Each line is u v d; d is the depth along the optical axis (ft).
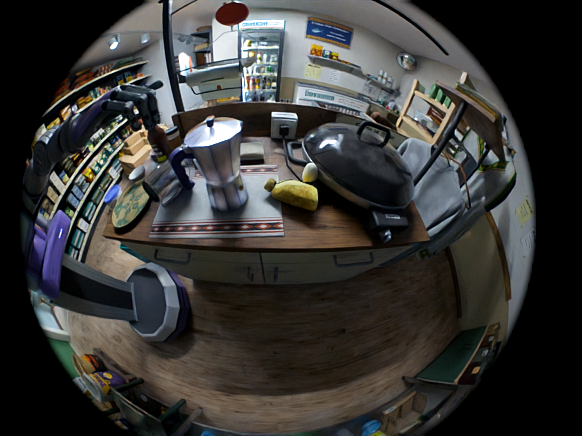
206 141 0.626
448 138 0.725
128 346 1.732
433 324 2.419
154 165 1.483
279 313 3.021
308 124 1.922
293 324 2.892
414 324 2.604
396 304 3.044
